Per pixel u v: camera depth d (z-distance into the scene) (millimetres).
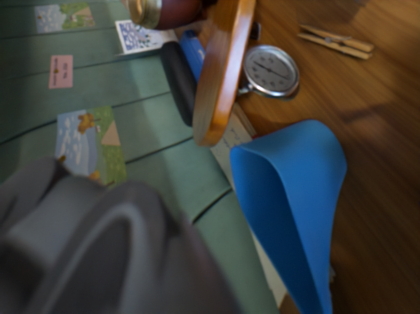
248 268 318
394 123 192
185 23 354
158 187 330
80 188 55
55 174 59
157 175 341
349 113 215
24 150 324
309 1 248
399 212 206
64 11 547
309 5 248
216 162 384
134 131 385
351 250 239
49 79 404
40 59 429
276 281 293
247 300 308
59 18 525
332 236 248
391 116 192
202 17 396
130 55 512
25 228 53
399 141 193
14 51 424
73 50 473
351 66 213
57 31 496
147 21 322
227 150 346
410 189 197
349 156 220
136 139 375
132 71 481
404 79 183
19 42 441
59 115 362
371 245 226
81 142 342
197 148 395
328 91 232
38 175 60
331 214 185
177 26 347
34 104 364
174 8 320
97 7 598
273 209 204
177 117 432
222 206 338
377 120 199
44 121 350
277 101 288
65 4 567
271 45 293
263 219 199
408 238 208
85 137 349
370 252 228
